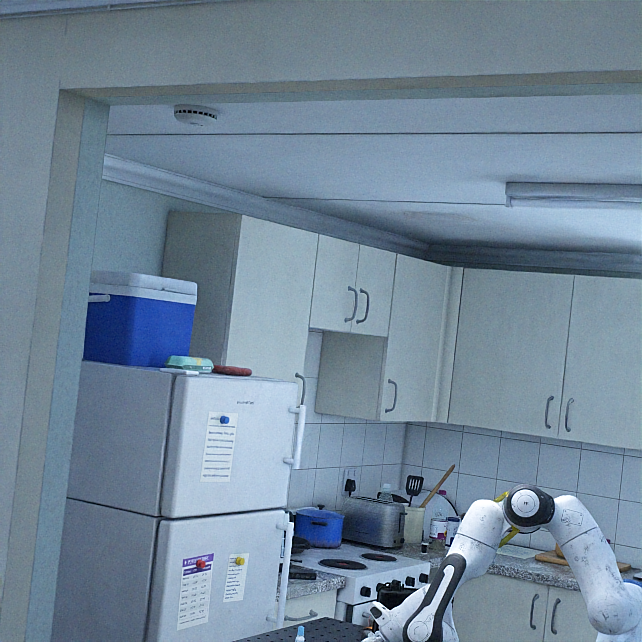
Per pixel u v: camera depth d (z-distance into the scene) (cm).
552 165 326.8
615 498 541.0
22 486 186.3
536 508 293.5
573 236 494.1
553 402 525.9
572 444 553.6
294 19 163.1
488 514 300.3
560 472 555.7
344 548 502.7
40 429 188.5
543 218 445.2
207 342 421.7
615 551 539.3
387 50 154.9
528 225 472.5
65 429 193.1
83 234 193.0
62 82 185.8
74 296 192.4
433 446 591.5
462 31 149.3
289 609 417.5
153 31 176.6
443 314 553.8
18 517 186.1
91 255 194.9
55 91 186.4
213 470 360.5
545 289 531.7
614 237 481.9
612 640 294.1
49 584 192.9
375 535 511.1
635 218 417.4
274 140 335.0
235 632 376.9
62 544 368.2
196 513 355.4
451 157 331.5
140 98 186.7
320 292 464.0
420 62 152.2
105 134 195.4
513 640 501.4
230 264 418.8
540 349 530.9
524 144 300.2
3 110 192.4
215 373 387.8
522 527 298.6
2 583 184.8
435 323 547.3
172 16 174.8
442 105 264.2
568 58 141.5
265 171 399.4
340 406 522.0
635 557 534.3
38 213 186.5
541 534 558.4
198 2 171.7
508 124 277.3
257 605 386.0
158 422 351.5
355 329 488.3
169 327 387.4
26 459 186.5
